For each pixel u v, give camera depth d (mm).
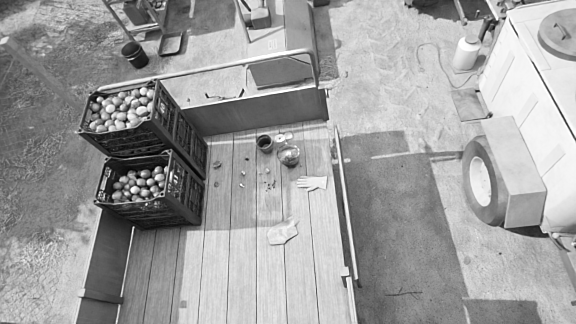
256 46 3998
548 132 2136
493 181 2488
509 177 2310
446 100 3637
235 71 4484
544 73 2162
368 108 3787
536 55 2238
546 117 2136
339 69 4144
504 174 2327
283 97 2702
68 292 3435
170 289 2500
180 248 2642
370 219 3183
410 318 2730
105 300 2344
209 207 2765
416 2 4033
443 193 3163
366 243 3085
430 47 4031
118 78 4897
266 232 2566
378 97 3832
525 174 2298
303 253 2434
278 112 2866
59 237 3780
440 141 3424
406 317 2739
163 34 5072
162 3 5244
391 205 3208
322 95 2655
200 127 3004
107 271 2444
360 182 3381
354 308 1835
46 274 3587
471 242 2912
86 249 3635
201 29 5058
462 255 2877
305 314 2238
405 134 3539
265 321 2266
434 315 2707
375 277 2932
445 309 2712
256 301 2348
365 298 2869
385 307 2805
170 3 5549
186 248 2632
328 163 2743
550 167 2152
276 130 3002
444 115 3554
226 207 2735
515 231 2884
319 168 2737
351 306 1842
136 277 2598
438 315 2702
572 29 2197
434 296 2772
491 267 2790
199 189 2753
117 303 2463
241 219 2658
